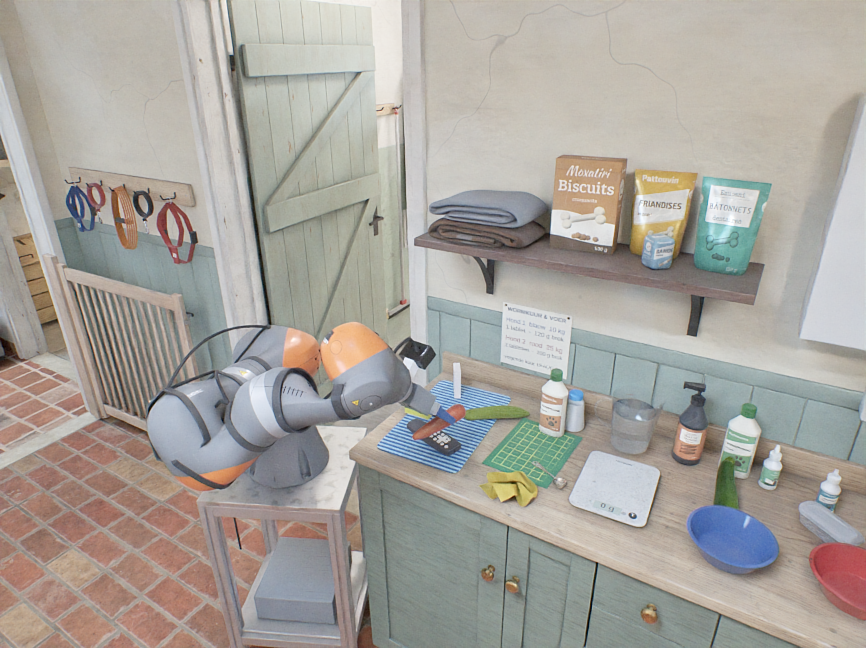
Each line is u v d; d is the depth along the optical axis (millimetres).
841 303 1110
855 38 1080
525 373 1735
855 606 1013
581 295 1564
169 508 2548
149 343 2616
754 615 1058
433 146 1639
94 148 2536
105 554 2312
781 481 1387
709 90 1235
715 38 1195
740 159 1252
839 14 1079
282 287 2550
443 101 1573
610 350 1569
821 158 1175
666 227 1297
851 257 1075
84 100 2442
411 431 1576
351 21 2595
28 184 2683
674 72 1257
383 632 1784
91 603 2106
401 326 3980
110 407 3043
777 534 1234
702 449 1437
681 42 1230
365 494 1573
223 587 1740
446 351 1871
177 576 2211
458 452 1501
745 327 1371
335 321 2940
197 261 2421
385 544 1623
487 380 1807
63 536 2404
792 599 1087
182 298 2383
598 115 1374
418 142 1636
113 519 2489
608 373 1598
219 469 1166
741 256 1199
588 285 1542
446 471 1434
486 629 1509
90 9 2209
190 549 2333
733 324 1383
